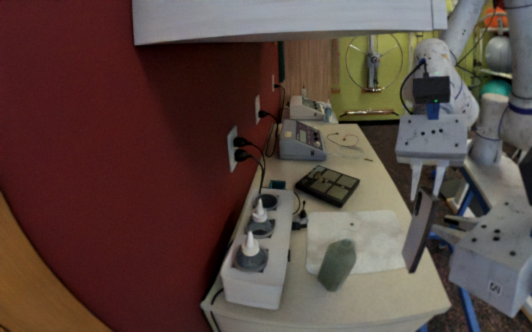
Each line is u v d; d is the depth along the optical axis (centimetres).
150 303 18.1
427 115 29.5
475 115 31.7
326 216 55.9
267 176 83.3
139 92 23.2
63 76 14.0
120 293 14.4
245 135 71.0
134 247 18.9
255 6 17.8
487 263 6.1
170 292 22.9
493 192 32.2
